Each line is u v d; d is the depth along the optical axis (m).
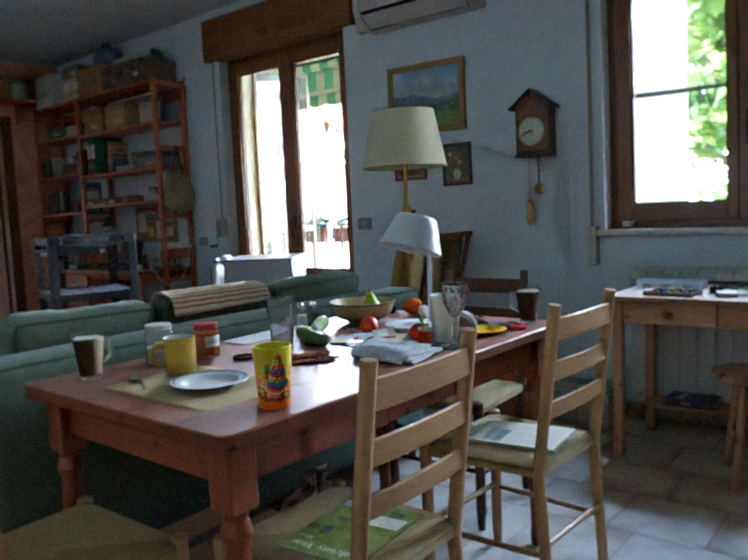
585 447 2.061
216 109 5.631
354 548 1.289
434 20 4.270
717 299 2.837
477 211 4.221
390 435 1.306
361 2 4.348
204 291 2.536
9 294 7.002
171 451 1.483
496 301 4.202
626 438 3.398
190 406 1.478
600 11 3.633
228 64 5.621
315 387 1.602
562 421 3.699
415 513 1.601
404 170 3.411
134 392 1.621
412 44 4.389
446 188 4.342
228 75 5.634
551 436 2.060
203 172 5.815
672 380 3.476
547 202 3.932
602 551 2.127
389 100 4.513
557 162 3.870
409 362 1.790
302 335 2.139
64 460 1.776
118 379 1.774
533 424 2.181
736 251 3.342
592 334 3.844
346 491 1.759
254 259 4.359
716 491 2.728
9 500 1.826
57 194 6.951
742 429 2.681
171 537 1.529
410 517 1.581
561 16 3.766
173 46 5.900
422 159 3.237
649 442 3.325
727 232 3.313
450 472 1.493
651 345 3.446
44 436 1.894
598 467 2.116
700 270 3.369
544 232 3.962
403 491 1.359
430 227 2.218
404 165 3.223
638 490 2.782
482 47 4.085
